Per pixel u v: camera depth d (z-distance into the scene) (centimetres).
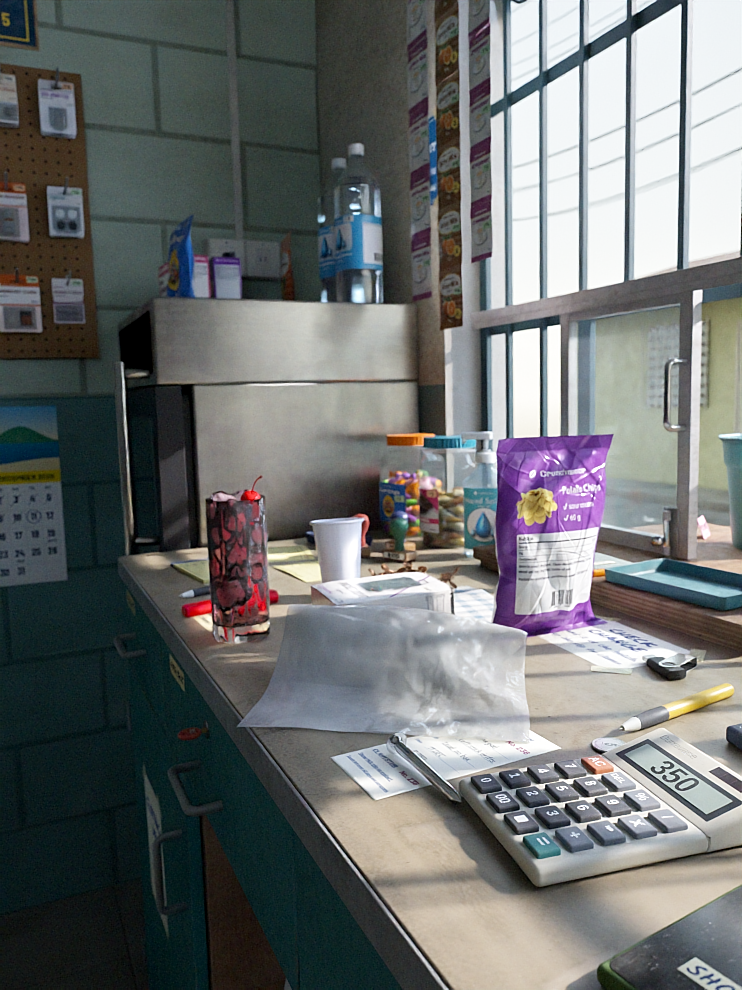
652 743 52.1
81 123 173.6
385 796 50.2
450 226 130.0
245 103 190.2
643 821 43.6
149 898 132.1
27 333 173.0
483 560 115.9
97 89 176.2
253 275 190.3
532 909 38.8
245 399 143.4
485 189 120.1
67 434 180.3
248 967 97.8
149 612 104.5
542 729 59.8
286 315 145.2
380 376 154.3
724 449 111.2
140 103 180.3
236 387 142.5
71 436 180.7
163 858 113.3
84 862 190.9
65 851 188.8
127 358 166.1
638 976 32.8
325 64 192.1
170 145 183.9
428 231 137.2
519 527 80.7
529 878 40.8
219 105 187.7
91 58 175.1
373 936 40.6
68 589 183.6
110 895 190.9
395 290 167.0
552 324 134.6
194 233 188.0
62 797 187.3
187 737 76.4
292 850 54.9
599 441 84.3
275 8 191.1
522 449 80.7
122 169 180.0
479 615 91.0
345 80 182.2
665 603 83.8
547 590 81.7
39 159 170.8
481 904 39.3
